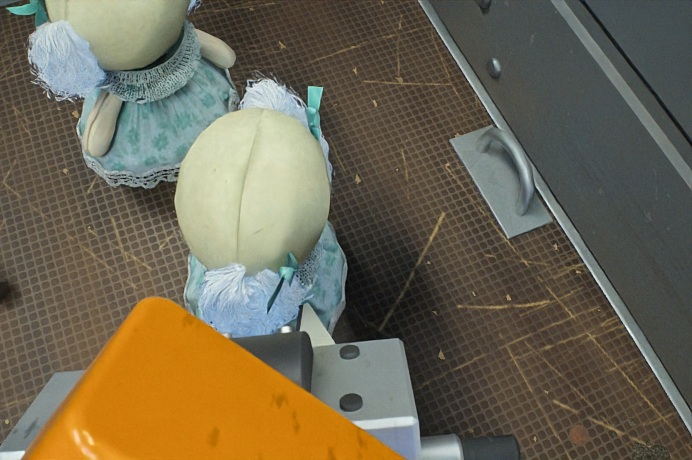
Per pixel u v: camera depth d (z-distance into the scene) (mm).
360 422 155
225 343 98
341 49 429
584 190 357
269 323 235
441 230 374
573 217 376
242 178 210
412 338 343
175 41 298
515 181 390
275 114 230
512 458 162
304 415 97
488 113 414
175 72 312
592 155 339
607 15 294
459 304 354
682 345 323
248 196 208
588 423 330
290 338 170
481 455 163
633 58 288
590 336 351
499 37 383
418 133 403
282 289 225
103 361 78
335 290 308
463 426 325
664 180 296
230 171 210
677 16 256
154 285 346
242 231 209
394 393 165
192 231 216
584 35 316
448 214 379
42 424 168
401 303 352
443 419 326
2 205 360
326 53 426
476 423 326
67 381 189
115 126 315
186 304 306
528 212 381
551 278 365
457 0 414
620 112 308
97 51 265
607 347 349
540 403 333
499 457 162
